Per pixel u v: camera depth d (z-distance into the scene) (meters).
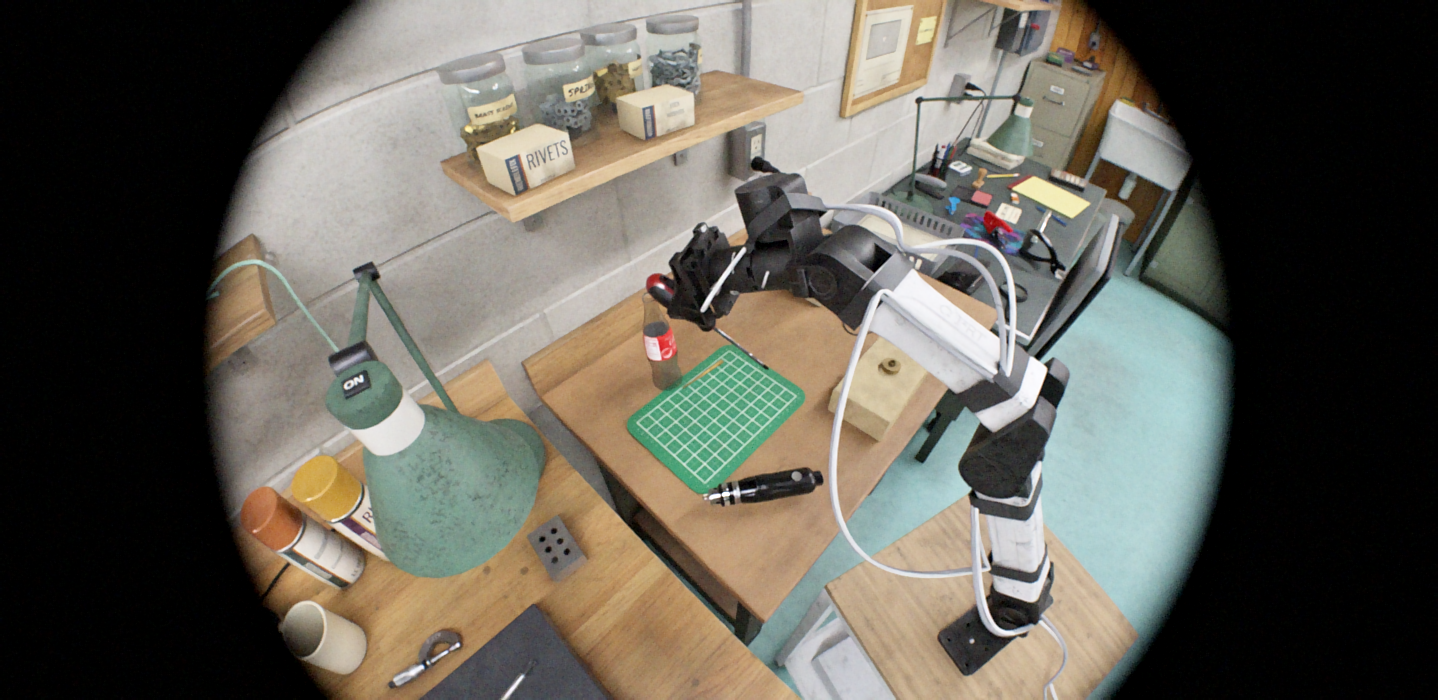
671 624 0.563
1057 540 0.696
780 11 0.824
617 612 0.572
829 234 0.480
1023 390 0.368
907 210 1.458
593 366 0.930
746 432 0.815
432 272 0.614
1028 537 0.457
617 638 0.550
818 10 0.896
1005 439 0.382
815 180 1.260
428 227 0.577
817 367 0.925
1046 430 0.348
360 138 0.460
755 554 0.672
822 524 0.703
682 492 0.741
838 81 1.093
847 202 1.486
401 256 0.573
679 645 0.546
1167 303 2.392
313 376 0.551
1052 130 2.385
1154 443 1.740
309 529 0.501
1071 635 0.593
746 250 0.486
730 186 1.003
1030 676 0.562
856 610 0.640
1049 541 0.696
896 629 0.619
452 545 0.300
